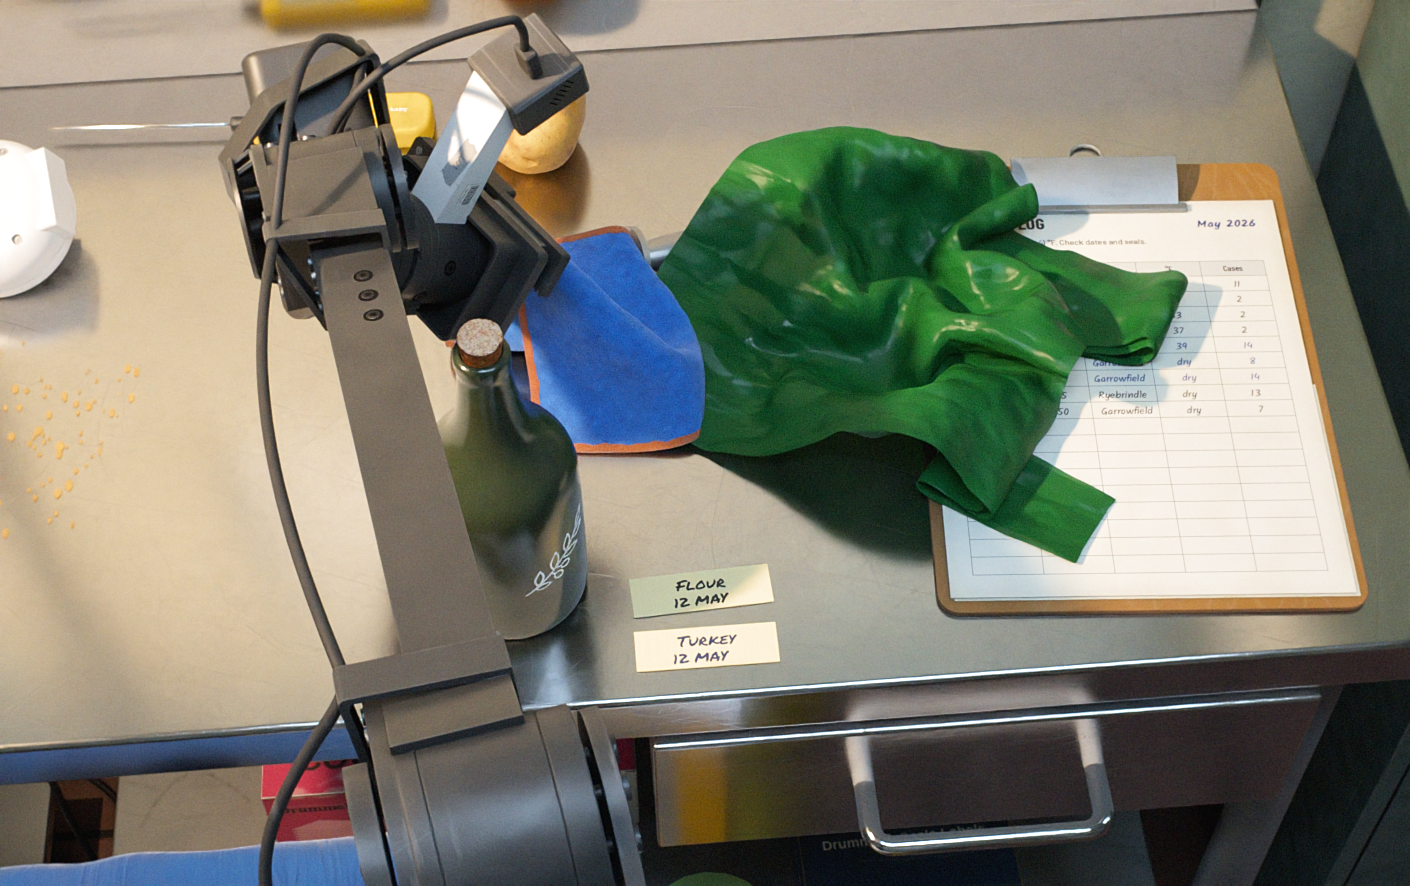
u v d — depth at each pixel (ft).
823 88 4.584
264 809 6.084
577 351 4.017
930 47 4.651
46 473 4.030
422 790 2.181
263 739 3.742
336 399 4.123
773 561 3.908
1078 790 4.124
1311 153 5.200
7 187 4.182
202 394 4.132
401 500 2.622
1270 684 3.875
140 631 3.834
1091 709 3.896
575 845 2.177
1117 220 4.344
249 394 4.131
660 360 3.984
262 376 2.715
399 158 3.188
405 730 2.247
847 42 4.662
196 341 4.206
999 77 4.599
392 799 2.178
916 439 4.061
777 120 4.532
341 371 2.835
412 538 2.567
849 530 3.945
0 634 3.832
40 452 4.057
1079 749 3.988
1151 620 3.833
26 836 6.474
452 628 2.442
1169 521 3.931
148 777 6.144
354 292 2.974
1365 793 5.216
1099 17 4.688
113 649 3.813
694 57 4.639
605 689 3.761
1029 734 3.925
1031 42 4.658
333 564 3.911
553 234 4.356
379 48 4.592
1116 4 4.661
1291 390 4.098
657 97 4.572
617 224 4.370
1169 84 4.584
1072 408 4.077
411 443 2.706
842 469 4.023
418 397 2.778
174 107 4.565
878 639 3.814
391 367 2.833
